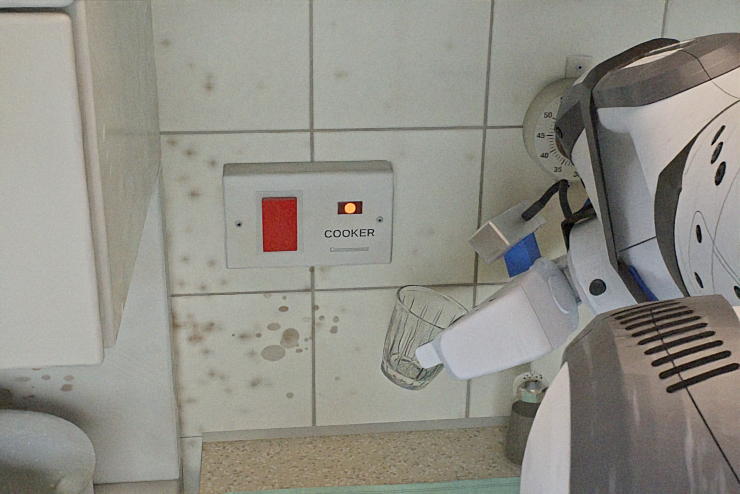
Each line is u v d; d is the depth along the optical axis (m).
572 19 0.859
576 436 0.221
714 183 0.325
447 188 0.906
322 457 0.949
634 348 0.225
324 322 0.943
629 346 0.227
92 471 0.759
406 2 0.837
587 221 0.731
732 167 0.312
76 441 0.783
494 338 0.690
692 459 0.203
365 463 0.941
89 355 0.513
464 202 0.914
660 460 0.206
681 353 0.219
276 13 0.827
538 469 0.236
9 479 0.721
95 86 0.499
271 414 0.975
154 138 0.796
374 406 0.986
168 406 0.901
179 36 0.825
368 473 0.926
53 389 0.880
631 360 0.223
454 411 1.000
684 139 0.400
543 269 0.760
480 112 0.881
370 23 0.840
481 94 0.875
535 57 0.868
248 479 0.915
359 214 0.864
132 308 0.859
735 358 0.215
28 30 0.447
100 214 0.513
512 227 0.748
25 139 0.466
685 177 0.370
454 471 0.931
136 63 0.685
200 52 0.832
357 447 0.965
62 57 0.454
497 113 0.883
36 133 0.466
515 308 0.687
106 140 0.531
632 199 0.592
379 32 0.844
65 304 0.501
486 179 0.906
